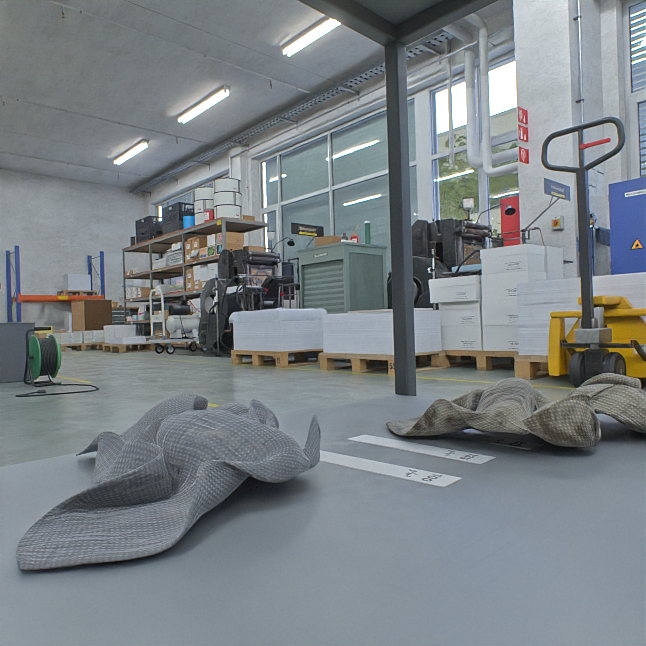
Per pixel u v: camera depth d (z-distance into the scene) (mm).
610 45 5494
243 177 10404
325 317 3919
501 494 337
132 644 189
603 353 2425
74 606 216
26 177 12239
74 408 2394
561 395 2335
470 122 6558
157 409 448
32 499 356
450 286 3714
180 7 6110
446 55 6715
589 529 278
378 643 185
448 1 734
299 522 300
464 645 183
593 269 5275
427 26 763
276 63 7490
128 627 200
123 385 3306
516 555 250
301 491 356
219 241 7494
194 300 8057
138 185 13653
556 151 5141
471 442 481
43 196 12471
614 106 5479
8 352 3704
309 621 200
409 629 193
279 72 7761
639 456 417
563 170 2459
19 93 8183
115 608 214
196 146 10835
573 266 5046
